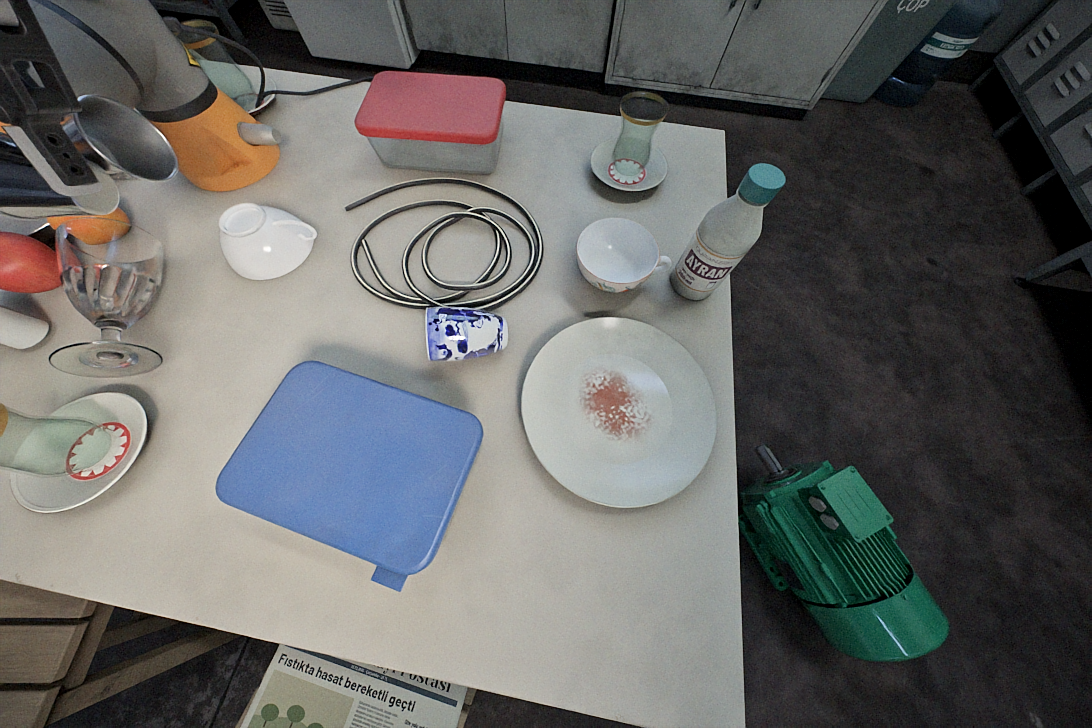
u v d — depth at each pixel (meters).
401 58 1.711
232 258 0.390
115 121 0.252
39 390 0.352
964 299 1.310
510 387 0.363
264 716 0.464
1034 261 1.390
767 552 0.900
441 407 0.287
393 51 1.689
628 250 0.414
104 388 0.354
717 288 0.417
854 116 1.739
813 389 1.154
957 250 1.405
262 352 0.373
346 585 0.291
